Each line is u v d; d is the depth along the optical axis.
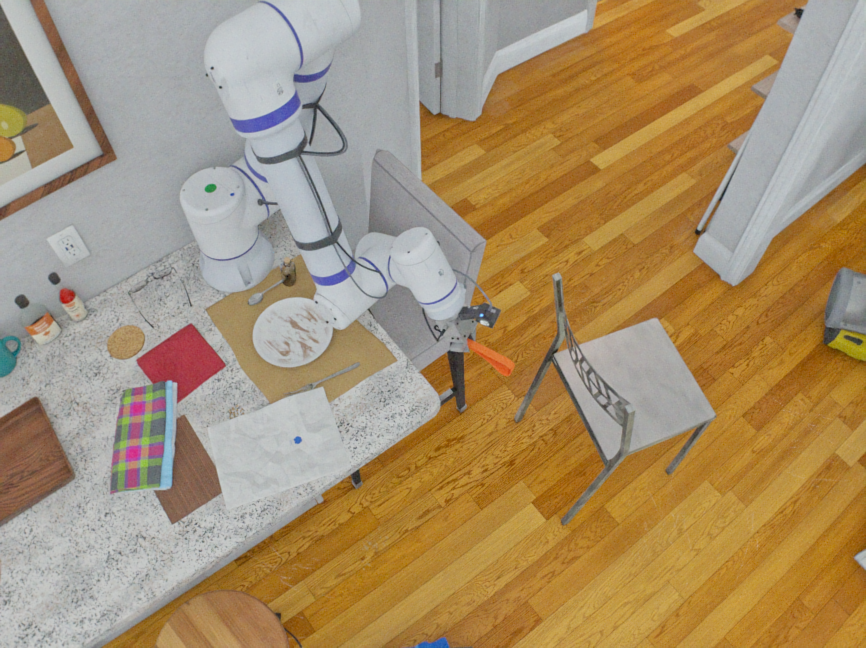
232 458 1.569
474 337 1.664
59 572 1.428
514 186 3.247
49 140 1.437
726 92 3.606
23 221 1.542
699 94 3.597
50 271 1.686
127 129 1.558
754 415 2.579
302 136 1.262
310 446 1.583
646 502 2.411
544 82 3.659
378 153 1.994
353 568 2.315
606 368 2.179
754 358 2.715
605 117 3.501
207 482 1.535
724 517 2.368
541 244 3.055
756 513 2.370
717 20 3.976
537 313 2.859
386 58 2.089
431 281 1.480
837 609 2.171
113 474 1.539
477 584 2.276
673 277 2.942
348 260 1.451
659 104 3.553
